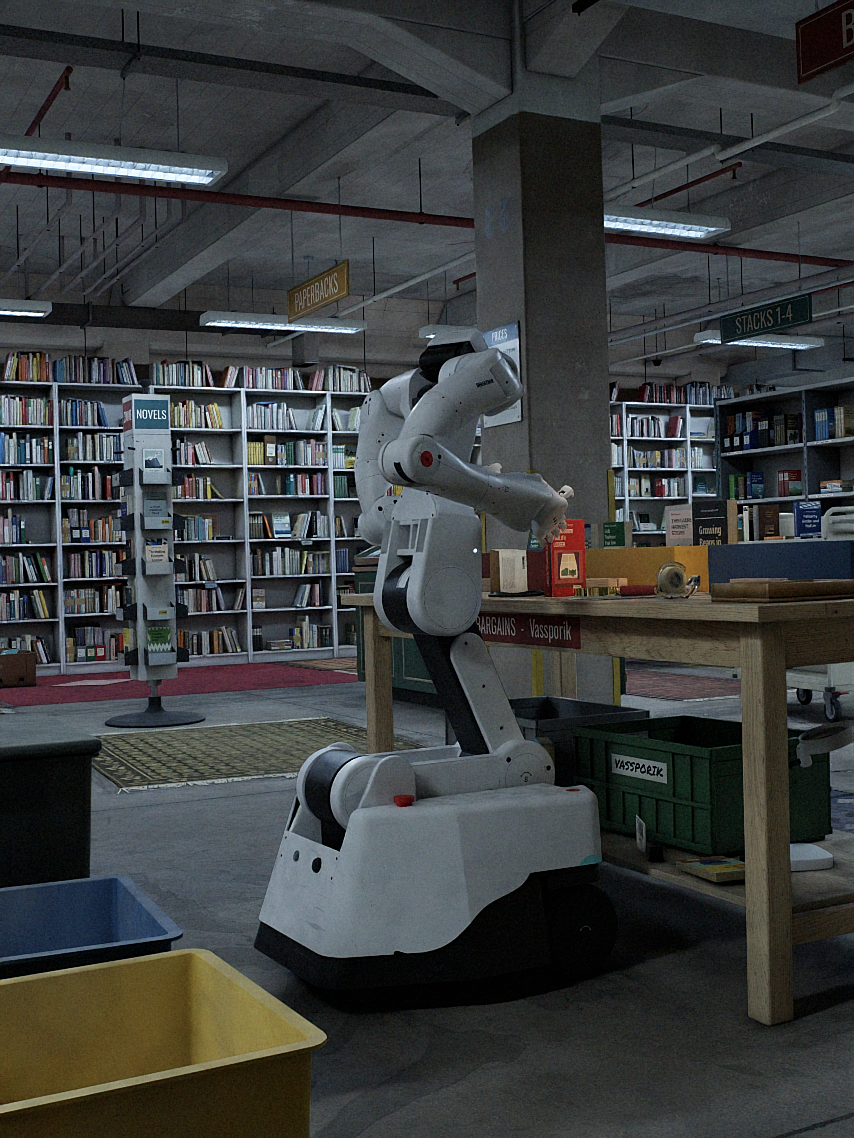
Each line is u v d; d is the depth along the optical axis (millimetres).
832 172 7229
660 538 13657
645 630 2667
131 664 7134
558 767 3367
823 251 10867
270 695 8549
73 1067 1275
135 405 7131
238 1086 1051
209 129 7391
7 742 1789
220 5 4851
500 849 2540
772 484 9710
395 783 2570
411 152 7932
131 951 1387
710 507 3286
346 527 12037
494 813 2550
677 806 2881
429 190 8769
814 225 9979
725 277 11823
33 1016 1259
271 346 11970
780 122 7533
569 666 4100
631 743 3007
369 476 2864
